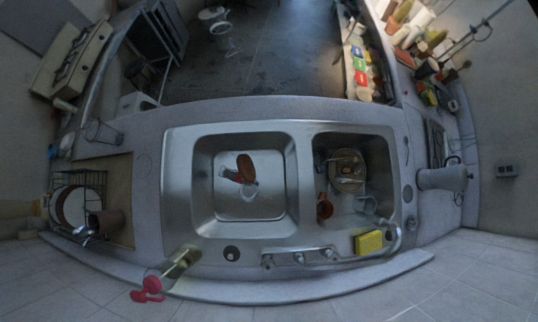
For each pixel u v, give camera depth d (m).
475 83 0.312
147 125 0.458
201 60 1.498
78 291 0.176
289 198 0.537
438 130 0.461
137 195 0.429
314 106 0.465
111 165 0.436
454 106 0.372
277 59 1.493
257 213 0.590
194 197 0.445
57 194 0.259
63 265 0.231
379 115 0.465
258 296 0.323
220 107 0.463
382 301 0.235
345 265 0.217
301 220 0.420
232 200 0.595
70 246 0.342
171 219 0.418
